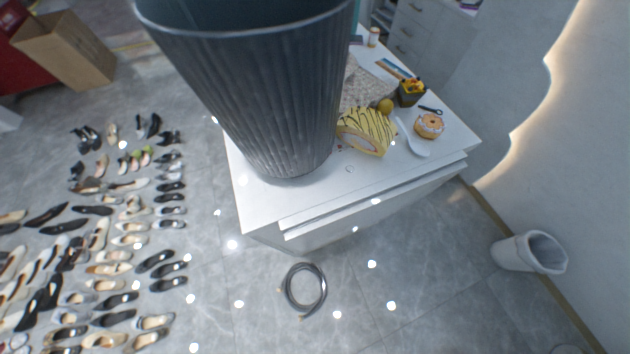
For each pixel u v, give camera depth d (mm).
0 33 1453
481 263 1167
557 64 765
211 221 1285
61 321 993
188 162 1516
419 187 465
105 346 915
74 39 1711
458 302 1066
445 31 1358
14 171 1466
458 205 1356
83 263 1128
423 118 486
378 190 420
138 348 920
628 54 588
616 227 751
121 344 940
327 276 1130
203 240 1223
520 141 996
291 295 1061
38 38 1510
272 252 1193
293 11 302
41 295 1035
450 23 1304
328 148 374
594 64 670
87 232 1209
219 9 276
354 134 435
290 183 426
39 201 1341
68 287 1079
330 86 231
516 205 1124
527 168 1006
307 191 417
